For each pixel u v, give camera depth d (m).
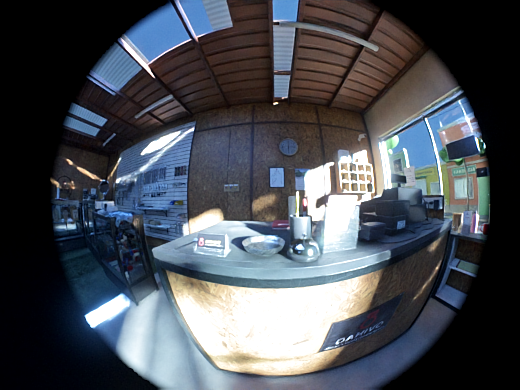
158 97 1.207
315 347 0.239
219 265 0.240
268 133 1.927
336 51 0.728
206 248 0.293
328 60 0.907
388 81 0.827
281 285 0.234
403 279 0.234
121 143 1.919
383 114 1.302
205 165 1.949
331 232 0.338
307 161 1.899
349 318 0.239
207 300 0.254
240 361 0.244
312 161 1.897
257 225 0.703
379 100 1.262
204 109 1.932
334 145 1.890
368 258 0.229
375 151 1.757
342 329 0.235
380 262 0.227
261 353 0.244
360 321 0.233
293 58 0.955
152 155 1.963
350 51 0.641
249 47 0.792
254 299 0.251
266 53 0.901
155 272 1.148
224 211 1.923
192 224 1.938
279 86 1.589
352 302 0.242
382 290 0.238
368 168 1.784
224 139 1.948
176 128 1.952
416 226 0.332
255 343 0.247
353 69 0.879
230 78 1.295
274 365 0.239
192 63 0.836
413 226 0.345
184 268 0.242
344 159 1.754
